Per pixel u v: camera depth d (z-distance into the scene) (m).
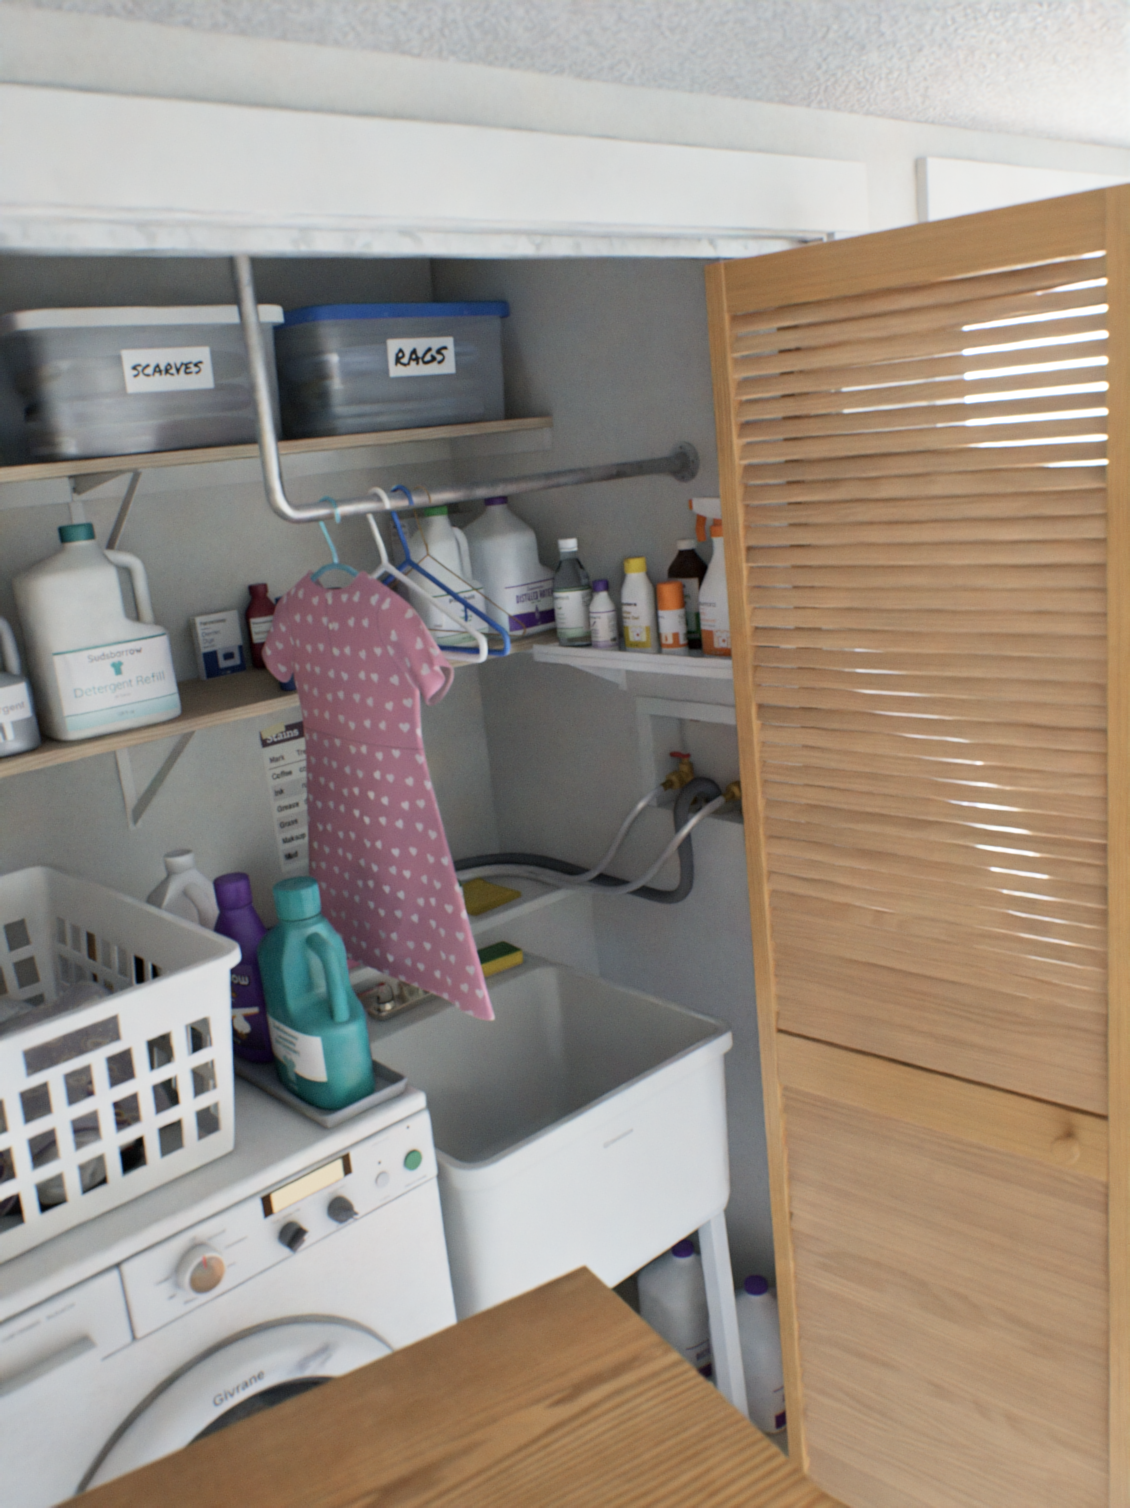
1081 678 1.508
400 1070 2.220
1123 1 1.377
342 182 1.255
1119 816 1.511
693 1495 1.038
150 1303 1.500
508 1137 2.397
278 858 2.502
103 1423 1.484
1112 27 1.476
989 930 1.677
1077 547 1.482
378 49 1.275
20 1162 1.436
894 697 1.685
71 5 1.072
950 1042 1.754
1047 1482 1.824
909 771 1.689
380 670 1.725
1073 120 1.988
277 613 1.898
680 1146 2.052
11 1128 1.420
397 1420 1.151
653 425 2.245
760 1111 2.447
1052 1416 1.792
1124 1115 1.597
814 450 1.669
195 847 2.383
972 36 1.453
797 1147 1.971
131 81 1.128
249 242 1.245
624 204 1.499
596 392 2.328
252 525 2.389
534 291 2.385
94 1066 1.473
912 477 1.597
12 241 1.102
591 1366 1.193
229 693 2.145
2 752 1.808
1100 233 1.374
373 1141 1.689
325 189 1.243
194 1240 1.529
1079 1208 1.687
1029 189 2.065
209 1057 1.579
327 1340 1.634
